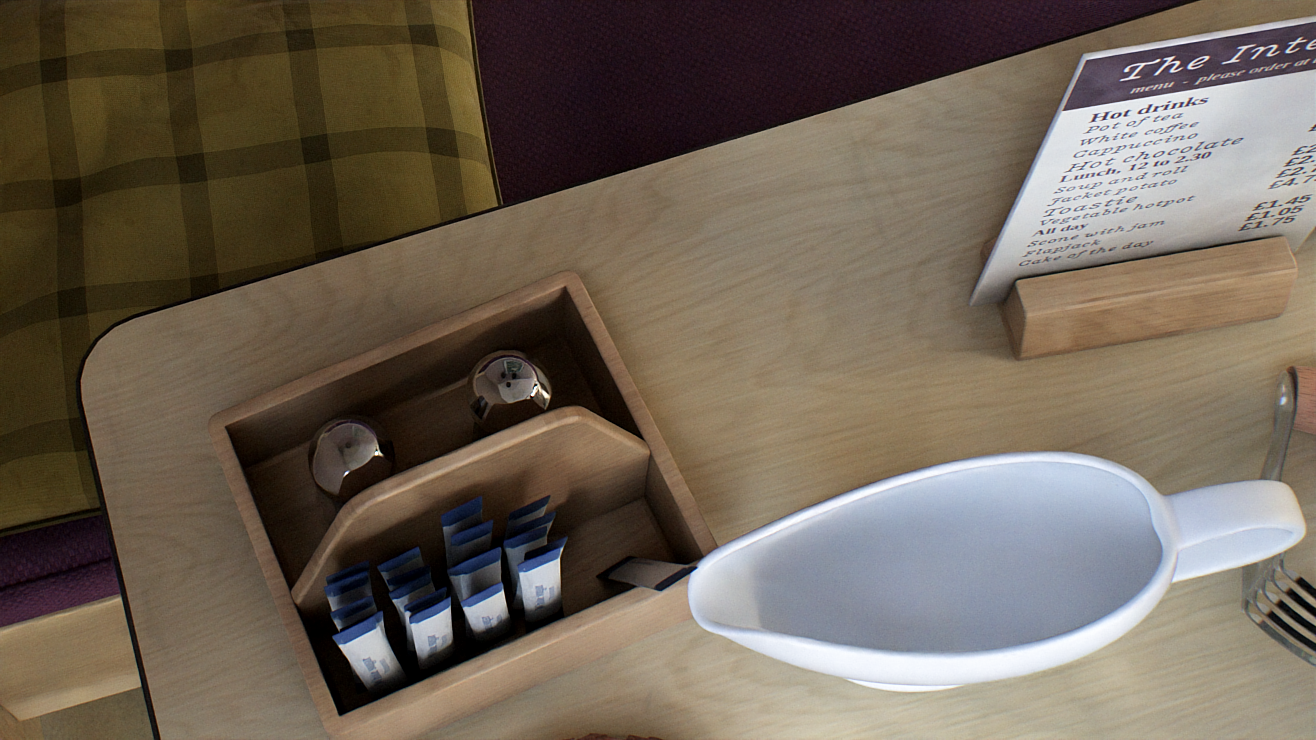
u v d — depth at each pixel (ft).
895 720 2.556
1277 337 2.770
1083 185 2.488
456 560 2.392
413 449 2.761
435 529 2.449
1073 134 2.354
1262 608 2.539
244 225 3.678
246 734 2.609
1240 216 2.653
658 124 4.121
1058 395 2.753
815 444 2.744
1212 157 2.471
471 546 2.362
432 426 2.775
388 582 2.329
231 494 2.773
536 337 2.788
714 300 2.861
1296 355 2.755
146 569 2.729
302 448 2.772
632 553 2.665
